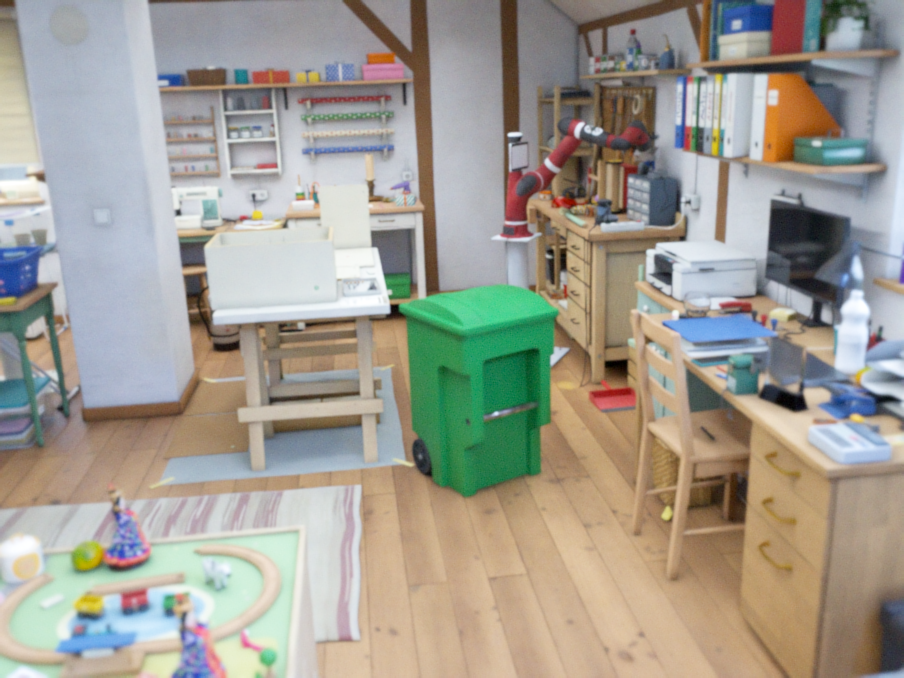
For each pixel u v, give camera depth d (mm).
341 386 4224
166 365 4608
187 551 2239
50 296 4511
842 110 3164
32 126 6247
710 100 3560
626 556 3114
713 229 4367
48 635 1906
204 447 4209
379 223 6138
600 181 5511
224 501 3632
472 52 6511
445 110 6606
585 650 2605
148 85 4480
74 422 4619
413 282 6876
